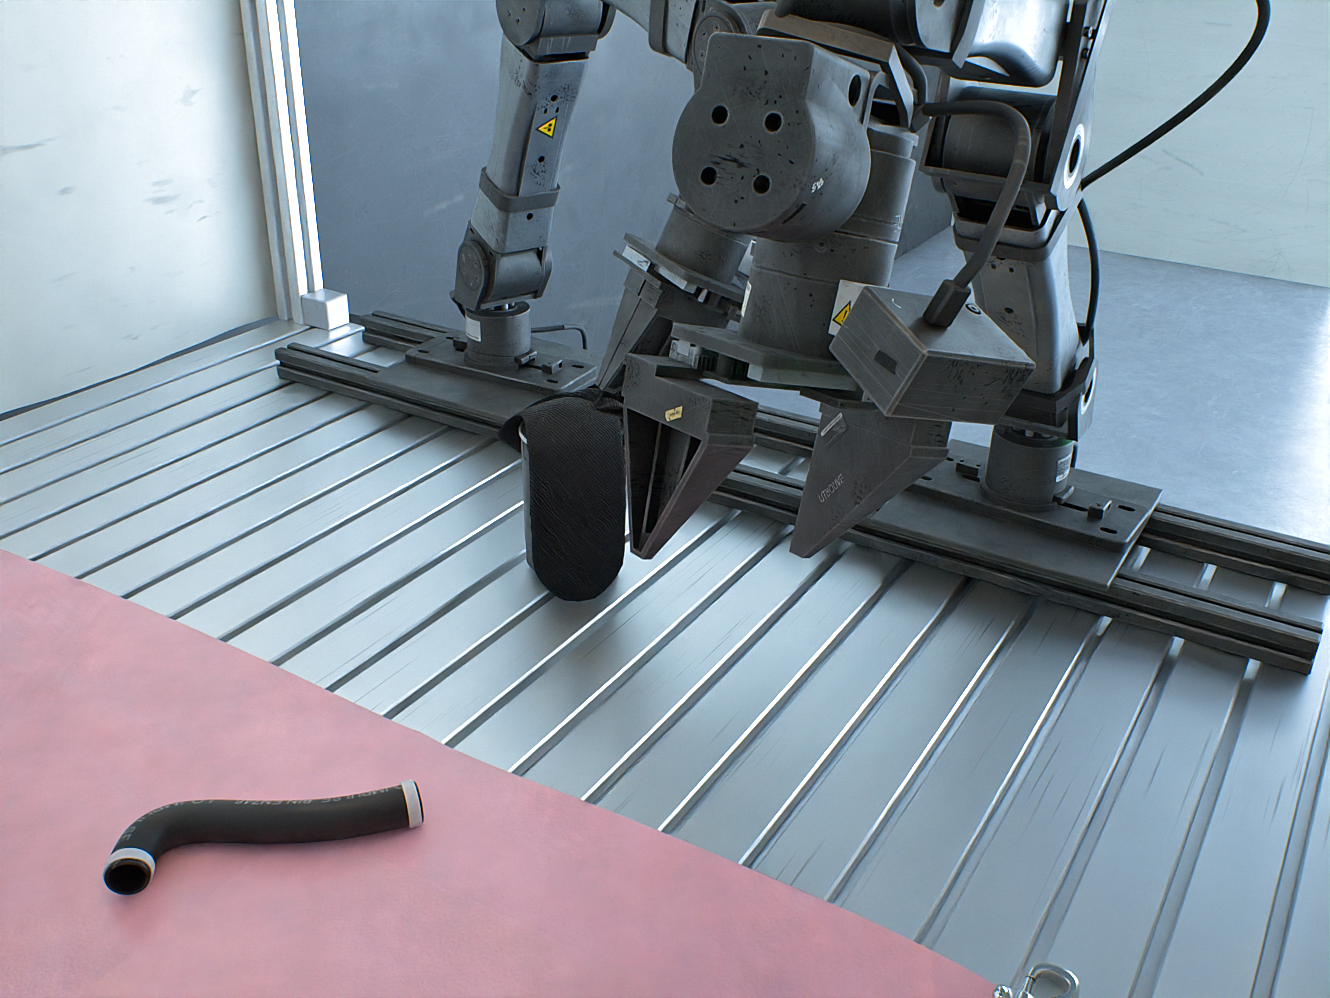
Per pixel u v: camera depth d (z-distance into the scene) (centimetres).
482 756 80.5
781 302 55.2
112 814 74.8
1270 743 83.7
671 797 77.5
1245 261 438.8
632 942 67.0
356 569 100.7
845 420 62.8
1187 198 440.6
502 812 75.8
